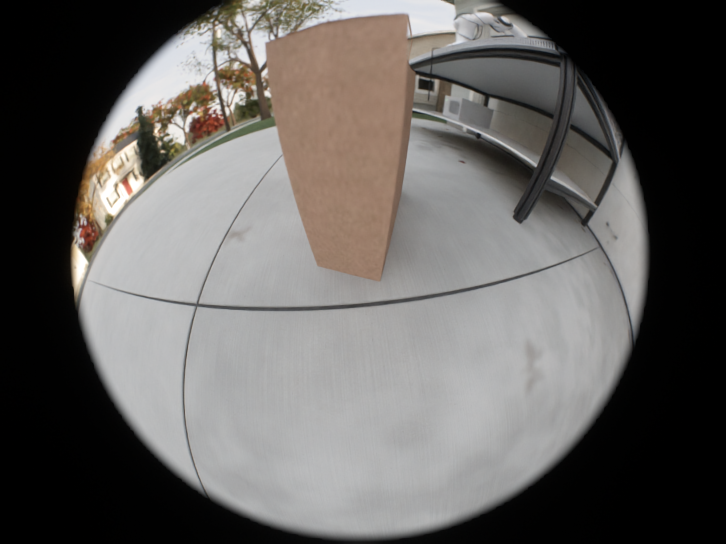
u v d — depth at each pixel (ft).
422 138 3.819
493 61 0.960
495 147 4.936
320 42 0.221
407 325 0.924
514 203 1.866
